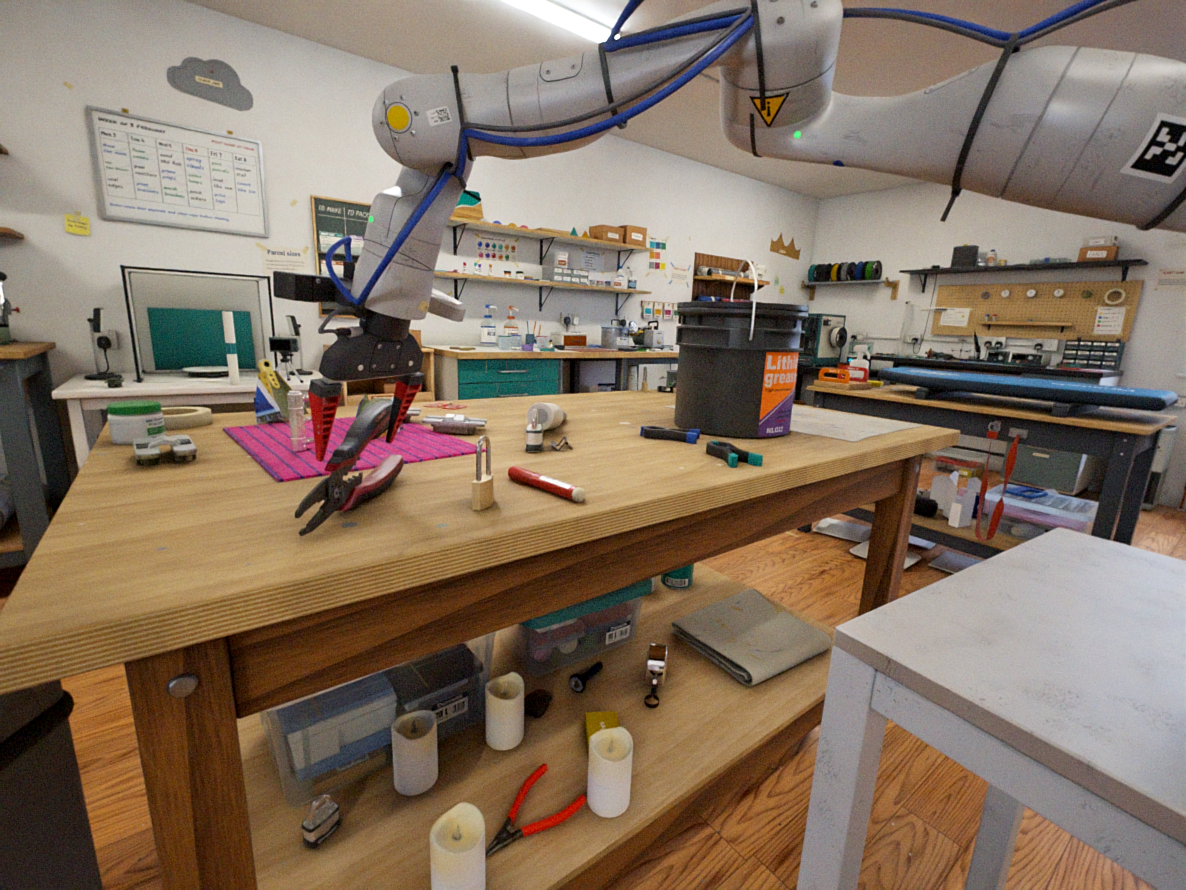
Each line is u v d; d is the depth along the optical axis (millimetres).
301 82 2723
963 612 420
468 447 913
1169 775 269
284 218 2791
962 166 380
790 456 965
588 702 1211
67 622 376
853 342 5398
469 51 2754
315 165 2828
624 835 904
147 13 2345
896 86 2941
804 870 437
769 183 4997
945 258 4685
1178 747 288
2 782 566
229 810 502
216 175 2587
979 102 356
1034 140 346
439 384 3096
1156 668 358
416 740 934
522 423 1167
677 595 1709
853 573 2491
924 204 4771
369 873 821
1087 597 454
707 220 4626
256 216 2713
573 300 3960
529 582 678
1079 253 3841
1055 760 287
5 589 2048
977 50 2539
